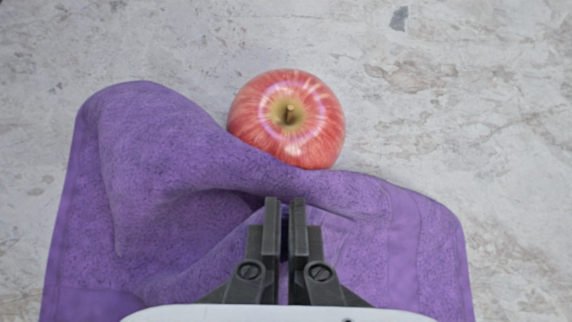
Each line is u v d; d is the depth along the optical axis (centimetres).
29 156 30.4
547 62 36.2
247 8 35.2
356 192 26.2
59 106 31.6
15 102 31.3
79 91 32.0
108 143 26.2
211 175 24.3
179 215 27.8
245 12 35.0
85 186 29.8
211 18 34.6
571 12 37.8
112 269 28.2
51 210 29.5
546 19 37.4
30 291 28.0
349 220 28.1
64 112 31.5
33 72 32.1
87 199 29.5
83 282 28.1
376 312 12.4
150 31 33.8
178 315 12.2
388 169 32.5
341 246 28.5
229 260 21.8
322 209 27.3
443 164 33.0
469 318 29.6
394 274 29.9
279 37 34.7
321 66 34.3
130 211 25.0
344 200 26.1
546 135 34.4
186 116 25.9
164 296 24.4
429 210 29.1
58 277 28.0
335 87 33.9
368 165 32.4
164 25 34.1
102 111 27.7
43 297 27.6
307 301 15.1
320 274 15.9
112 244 28.8
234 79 33.4
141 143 25.3
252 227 18.7
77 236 28.8
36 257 28.6
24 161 30.3
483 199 32.5
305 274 15.6
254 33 34.6
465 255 30.7
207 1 35.0
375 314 12.4
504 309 30.4
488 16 37.0
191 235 28.3
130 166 25.1
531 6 37.7
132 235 25.9
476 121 34.2
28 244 28.8
